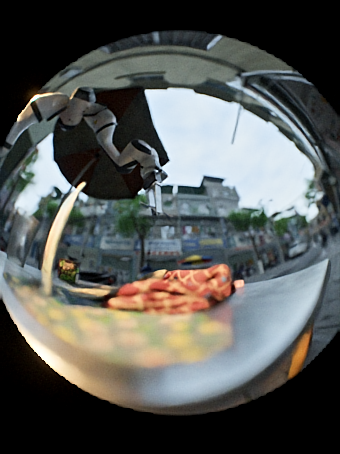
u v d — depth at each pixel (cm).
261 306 6.5
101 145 32.8
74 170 113.9
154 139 106.6
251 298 10.4
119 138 106.6
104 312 7.0
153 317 8.2
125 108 68.2
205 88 193.9
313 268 7.3
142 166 39.2
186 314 9.2
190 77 119.7
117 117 77.3
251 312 6.2
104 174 147.0
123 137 105.1
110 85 108.7
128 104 64.0
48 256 6.0
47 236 40.8
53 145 54.5
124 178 162.5
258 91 62.8
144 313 9.3
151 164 39.2
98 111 19.6
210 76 91.9
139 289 11.2
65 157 89.7
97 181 152.6
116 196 179.5
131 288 11.0
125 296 10.5
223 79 89.9
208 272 15.5
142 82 155.2
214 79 104.3
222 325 5.5
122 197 184.3
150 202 37.7
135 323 6.1
